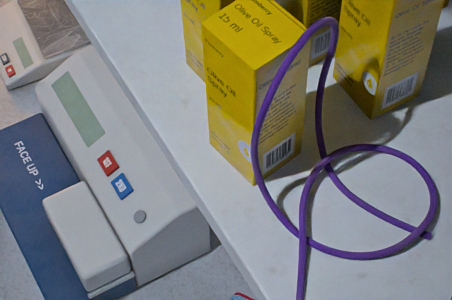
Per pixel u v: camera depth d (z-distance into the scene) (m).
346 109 0.562
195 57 0.569
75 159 1.108
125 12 0.618
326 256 0.502
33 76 1.296
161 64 0.589
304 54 0.462
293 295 0.489
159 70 0.586
